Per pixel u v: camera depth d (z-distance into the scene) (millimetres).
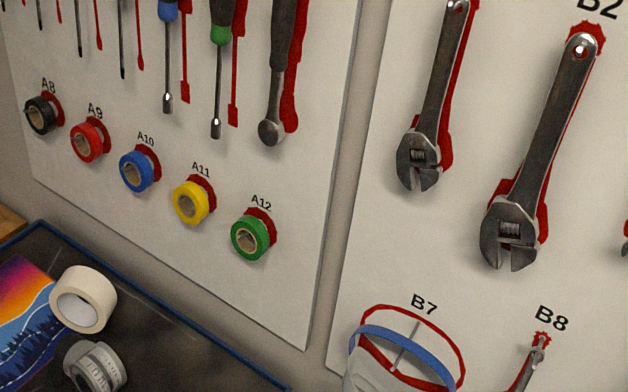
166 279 1167
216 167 905
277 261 927
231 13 716
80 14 916
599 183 595
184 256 1063
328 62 707
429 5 608
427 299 792
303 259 891
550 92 550
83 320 1093
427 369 853
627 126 557
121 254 1219
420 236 750
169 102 832
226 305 1093
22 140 1229
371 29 677
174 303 1192
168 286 1174
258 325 1066
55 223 1316
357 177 786
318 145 774
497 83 606
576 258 646
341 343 932
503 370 775
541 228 653
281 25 671
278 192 855
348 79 712
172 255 1083
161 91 895
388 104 688
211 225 978
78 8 859
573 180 609
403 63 654
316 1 678
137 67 900
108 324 1116
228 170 893
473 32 596
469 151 658
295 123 778
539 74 579
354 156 773
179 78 860
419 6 614
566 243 645
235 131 847
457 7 556
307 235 863
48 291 1155
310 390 1069
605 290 645
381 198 757
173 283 1159
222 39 727
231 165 884
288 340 1006
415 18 623
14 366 1027
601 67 546
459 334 789
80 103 1024
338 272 889
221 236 976
